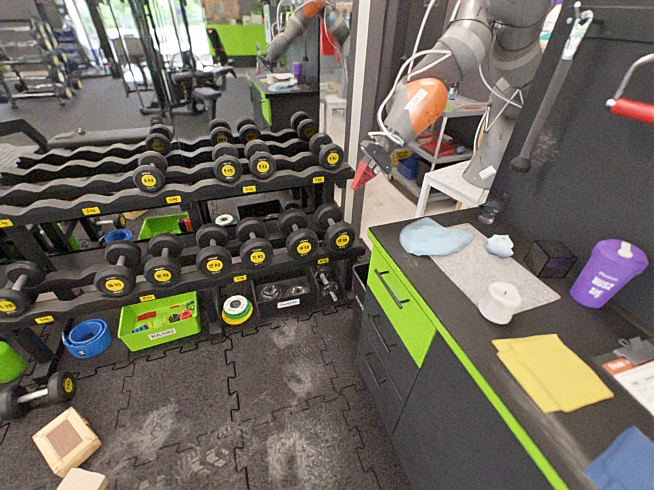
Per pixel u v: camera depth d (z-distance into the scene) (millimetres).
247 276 1559
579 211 817
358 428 1358
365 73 1725
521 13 803
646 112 585
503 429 612
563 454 500
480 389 658
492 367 623
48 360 1504
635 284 725
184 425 1350
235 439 1312
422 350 867
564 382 594
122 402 1421
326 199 1959
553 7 1908
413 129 857
